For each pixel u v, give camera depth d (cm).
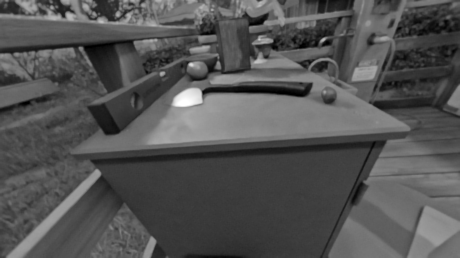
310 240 35.8
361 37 112.6
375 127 18.7
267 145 19.9
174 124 25.0
